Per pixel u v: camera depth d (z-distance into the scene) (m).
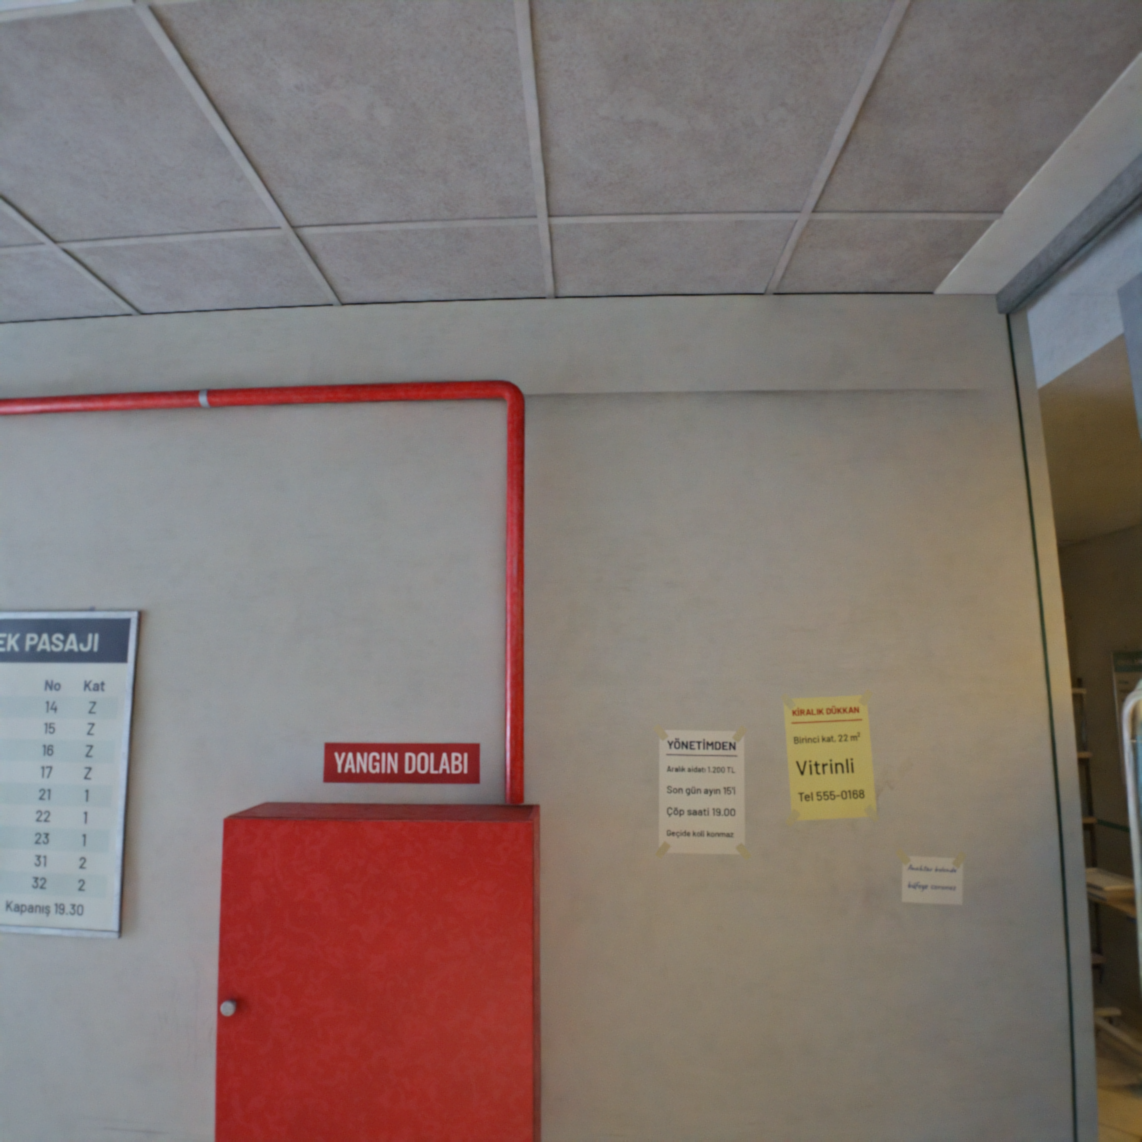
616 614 1.801
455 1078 1.450
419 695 1.790
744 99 1.256
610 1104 1.629
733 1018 1.648
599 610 1.805
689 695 1.765
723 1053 1.637
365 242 1.680
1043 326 1.813
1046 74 1.175
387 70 1.189
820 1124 1.604
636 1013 1.658
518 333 1.925
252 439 1.909
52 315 1.971
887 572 1.791
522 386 1.901
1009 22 1.078
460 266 1.787
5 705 1.818
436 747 1.764
